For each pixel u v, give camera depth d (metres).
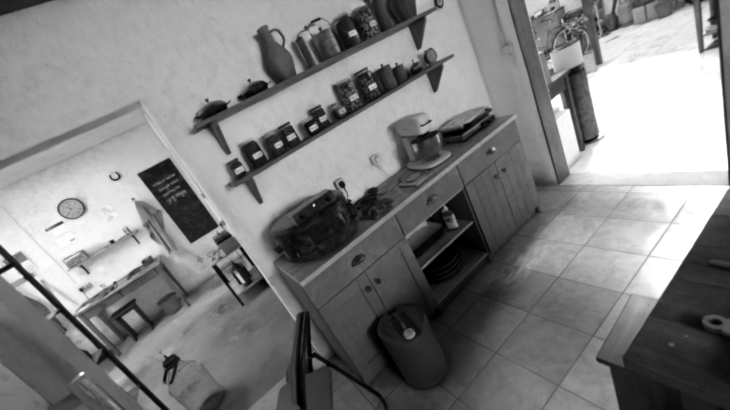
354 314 1.845
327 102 2.160
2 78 1.414
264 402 2.263
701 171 2.199
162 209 4.777
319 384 1.589
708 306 0.762
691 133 2.611
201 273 5.113
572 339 1.634
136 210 4.622
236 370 2.748
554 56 3.034
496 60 2.666
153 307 4.831
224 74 1.842
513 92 2.710
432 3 2.510
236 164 1.799
